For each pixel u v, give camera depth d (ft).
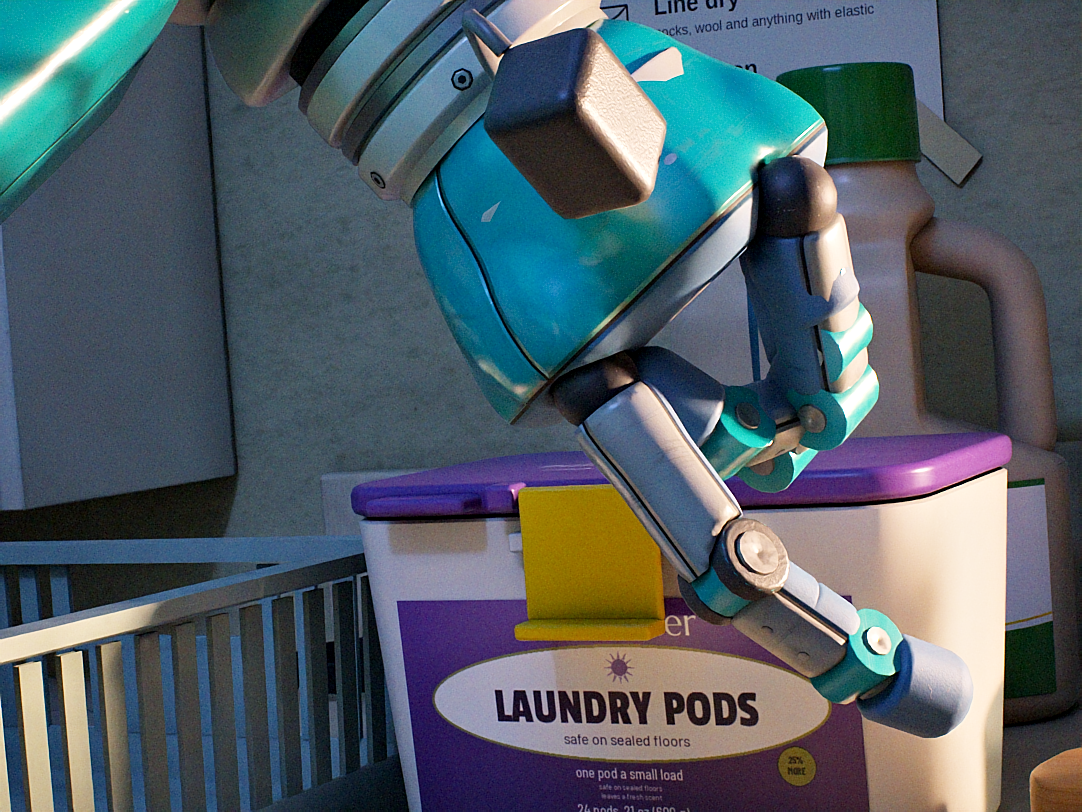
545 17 1.266
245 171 3.870
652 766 2.054
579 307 1.229
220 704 2.123
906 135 2.740
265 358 3.878
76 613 1.968
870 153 2.714
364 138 1.303
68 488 3.508
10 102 1.049
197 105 3.857
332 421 3.814
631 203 1.066
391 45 1.259
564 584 2.021
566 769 2.099
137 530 4.062
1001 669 2.191
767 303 1.285
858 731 1.950
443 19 1.259
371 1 1.260
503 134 1.040
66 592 2.739
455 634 2.137
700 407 1.266
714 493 1.233
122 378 3.642
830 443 1.310
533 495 2.030
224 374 3.894
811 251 1.250
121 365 3.641
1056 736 2.602
